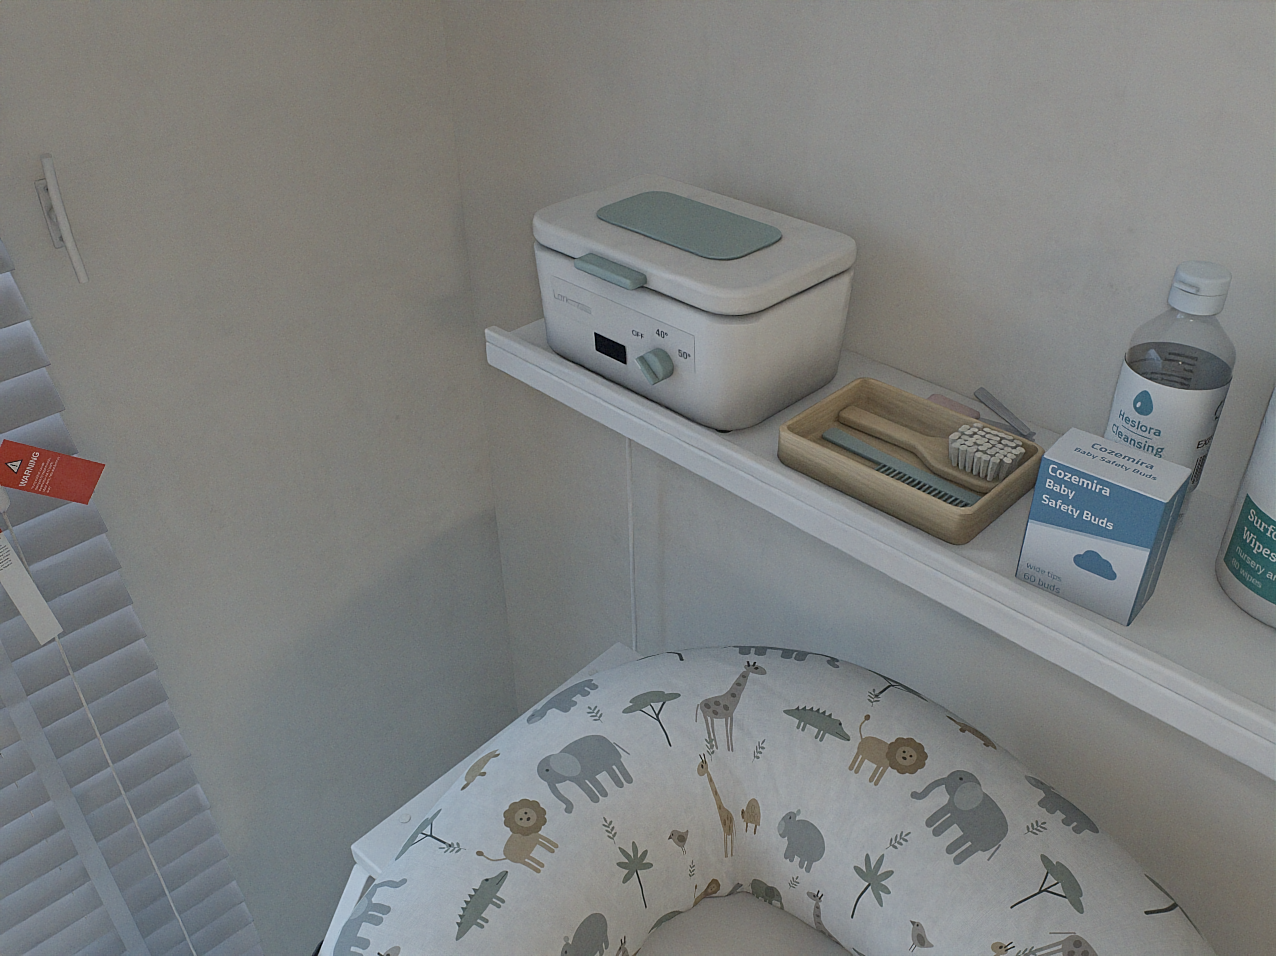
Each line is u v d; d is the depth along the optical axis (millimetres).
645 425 808
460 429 1353
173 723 1147
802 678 815
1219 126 625
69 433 1004
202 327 1057
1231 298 661
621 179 1014
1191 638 607
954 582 653
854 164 821
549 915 691
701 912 838
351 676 1389
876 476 698
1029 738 932
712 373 759
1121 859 735
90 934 1178
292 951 1519
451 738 1581
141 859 1197
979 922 689
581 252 802
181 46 937
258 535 1202
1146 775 857
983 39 707
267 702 1306
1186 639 606
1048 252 737
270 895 1442
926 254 808
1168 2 617
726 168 915
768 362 764
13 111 864
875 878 722
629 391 846
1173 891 884
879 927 720
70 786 1083
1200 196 649
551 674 1535
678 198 855
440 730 1556
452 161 1186
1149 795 863
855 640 1043
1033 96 699
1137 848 894
